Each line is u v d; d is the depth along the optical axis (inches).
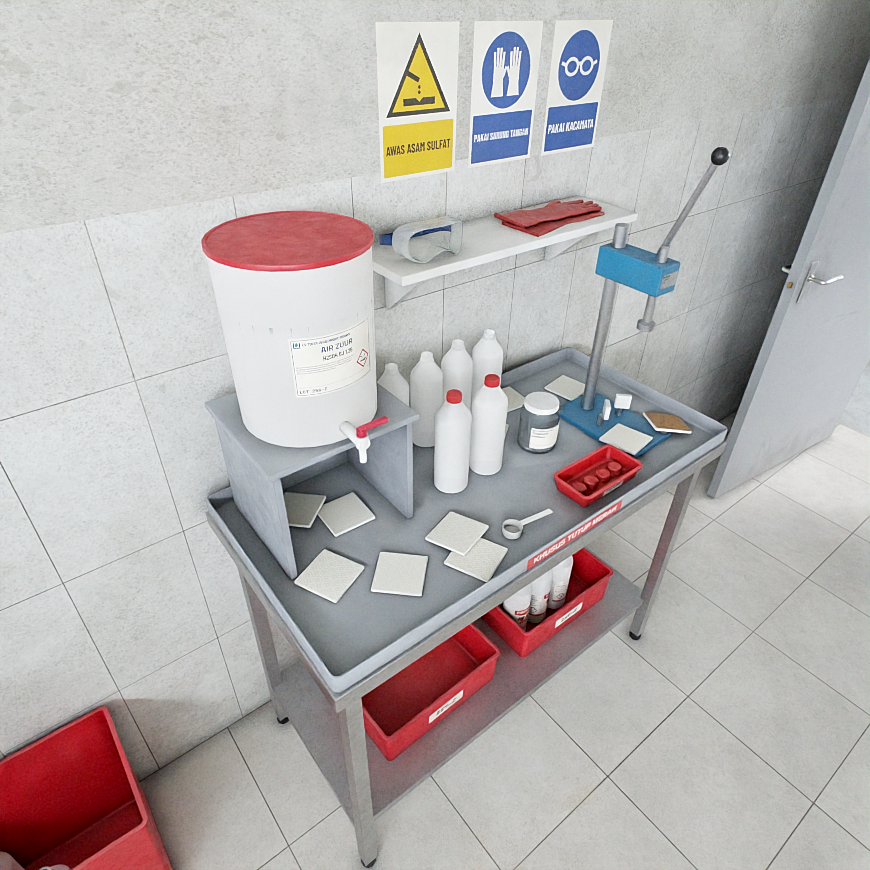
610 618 76.50
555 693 76.63
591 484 56.26
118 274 41.22
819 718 74.67
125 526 50.81
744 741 72.17
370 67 45.23
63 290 39.62
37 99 34.26
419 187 52.96
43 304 39.28
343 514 53.04
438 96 49.76
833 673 79.69
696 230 84.95
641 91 64.63
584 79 58.70
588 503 54.38
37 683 52.79
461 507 54.52
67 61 34.29
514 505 54.87
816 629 85.19
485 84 52.02
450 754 62.50
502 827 64.24
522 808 65.77
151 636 58.30
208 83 39.14
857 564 95.15
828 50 84.03
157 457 49.61
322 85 43.68
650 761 70.07
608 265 56.53
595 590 75.39
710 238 88.42
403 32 45.40
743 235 94.29
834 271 87.17
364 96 46.00
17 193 35.72
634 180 71.07
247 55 39.77
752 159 85.23
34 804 57.57
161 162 39.62
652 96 66.09
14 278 37.63
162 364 46.14
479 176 56.51
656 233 79.13
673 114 69.76
